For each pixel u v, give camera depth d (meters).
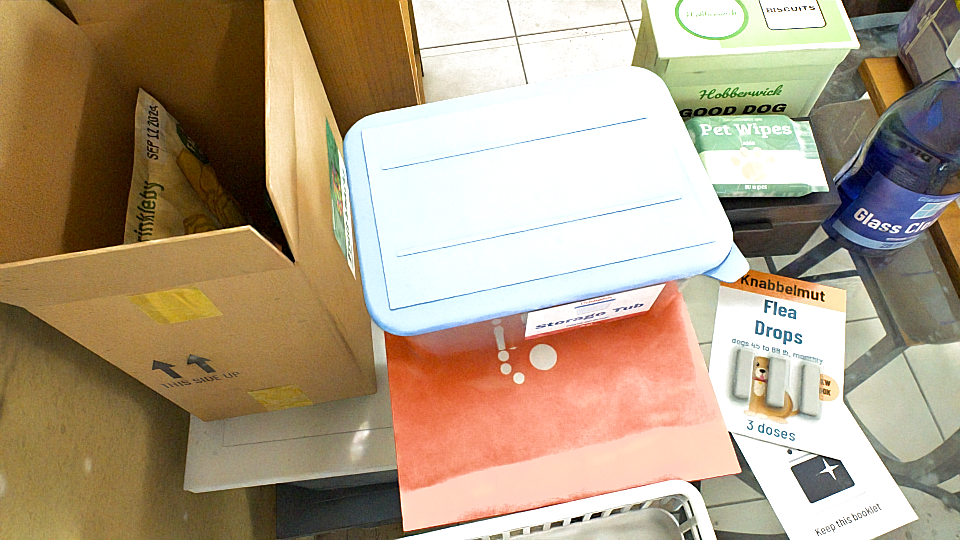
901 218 0.534
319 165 0.595
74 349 0.575
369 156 0.457
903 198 0.513
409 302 0.404
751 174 0.508
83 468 0.564
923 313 0.858
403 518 0.456
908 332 0.870
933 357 1.315
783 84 0.545
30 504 0.493
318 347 0.588
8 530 0.467
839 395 0.531
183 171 0.596
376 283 0.412
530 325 0.459
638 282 0.409
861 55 0.994
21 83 0.504
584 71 1.701
